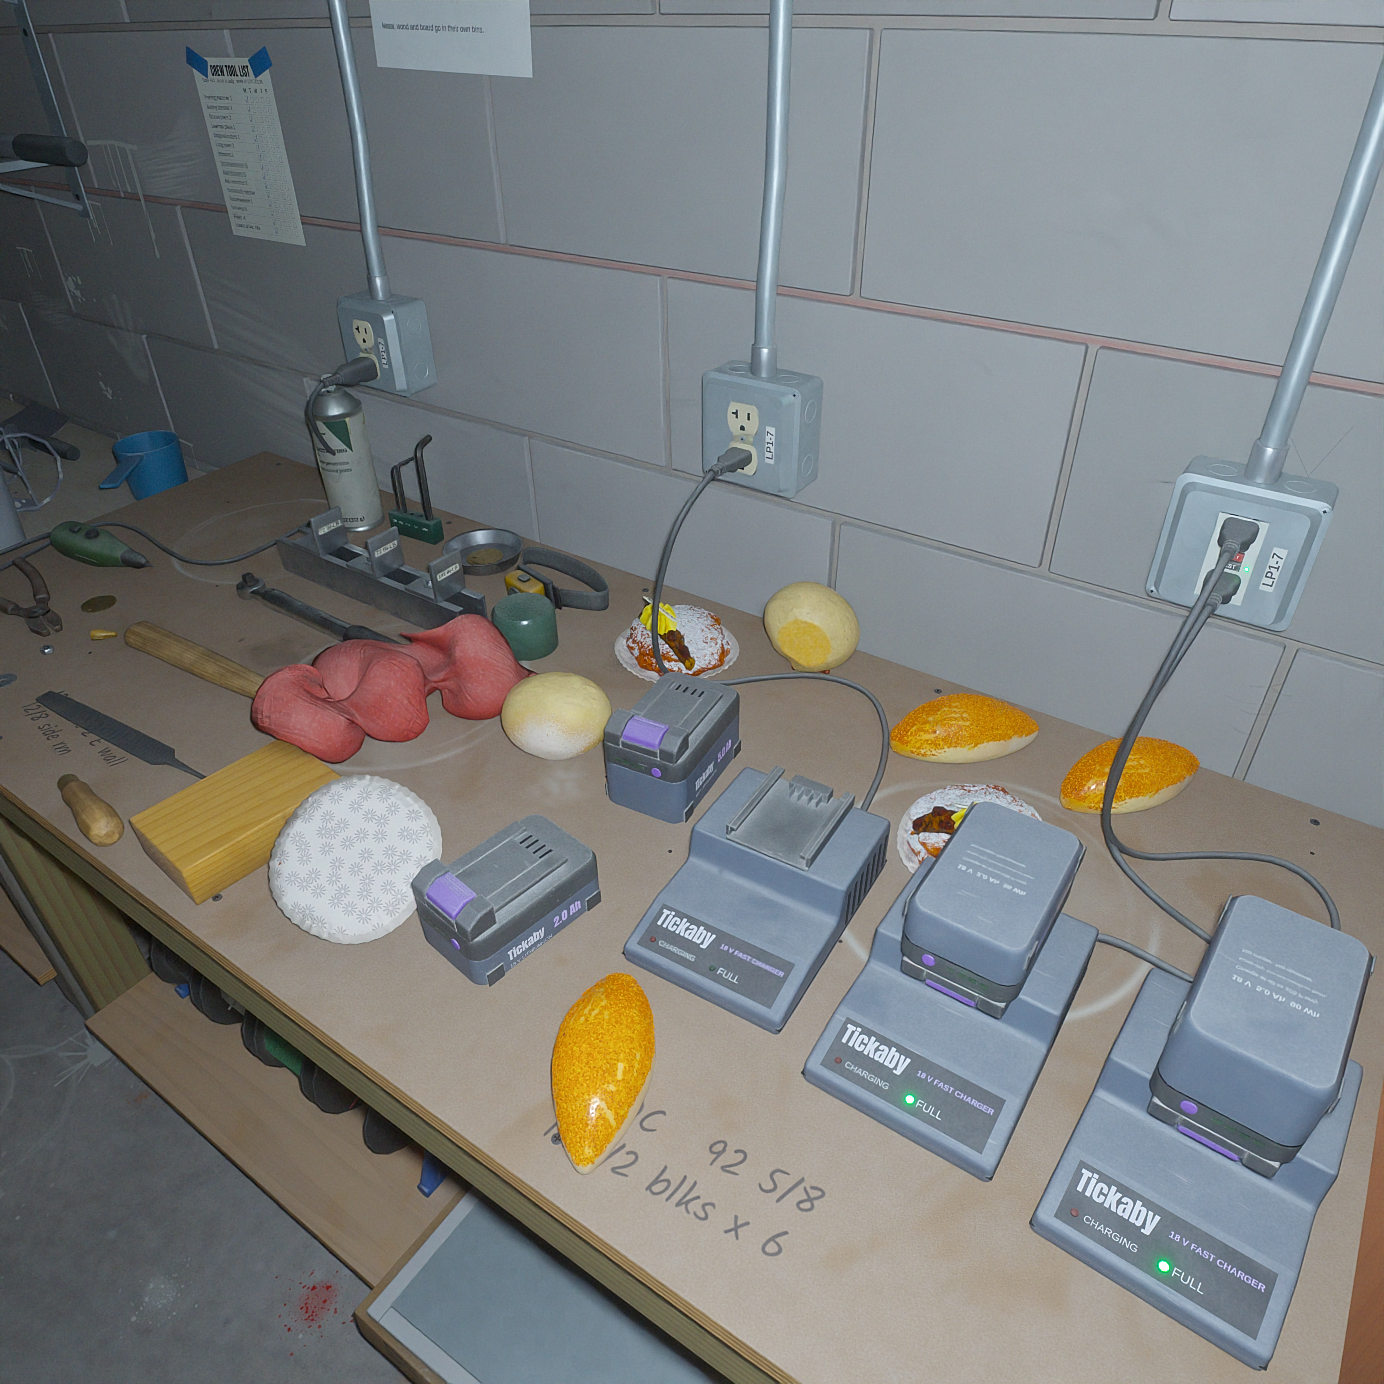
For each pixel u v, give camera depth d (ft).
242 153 3.880
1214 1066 1.601
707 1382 3.333
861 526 3.130
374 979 2.257
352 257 3.826
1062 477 2.691
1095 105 2.190
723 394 2.936
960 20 2.282
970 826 2.076
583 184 3.062
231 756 2.919
